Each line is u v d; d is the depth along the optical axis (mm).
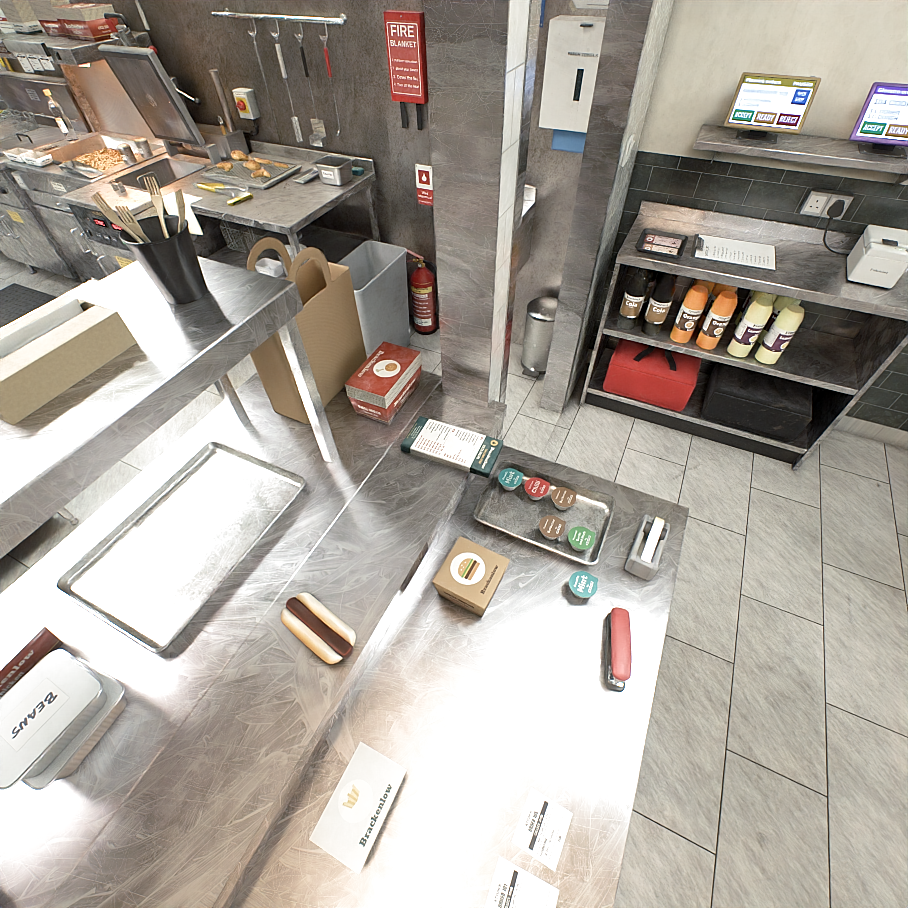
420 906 687
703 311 2189
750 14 1611
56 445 525
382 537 918
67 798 657
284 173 2606
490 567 954
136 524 949
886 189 1765
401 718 847
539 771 791
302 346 823
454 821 750
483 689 875
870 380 1877
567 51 1795
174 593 851
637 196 2146
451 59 670
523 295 2767
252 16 2286
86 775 674
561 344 2286
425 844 732
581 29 1733
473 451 1033
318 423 947
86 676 666
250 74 2560
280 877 711
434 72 691
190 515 961
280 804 674
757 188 1933
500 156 731
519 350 2984
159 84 2382
